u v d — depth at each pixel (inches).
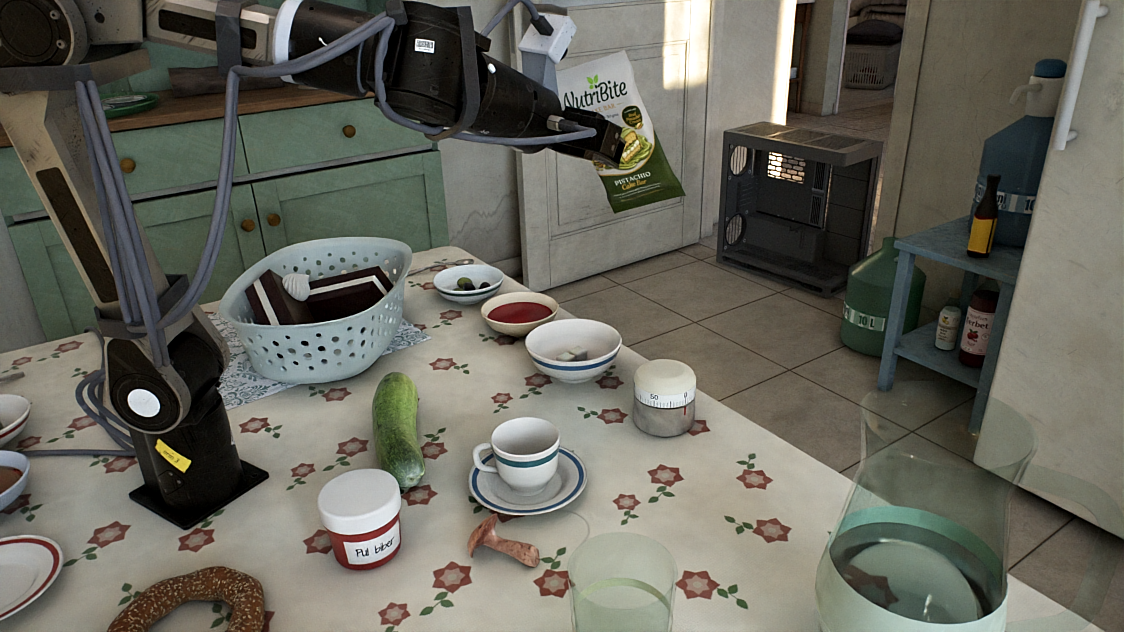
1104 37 54.28
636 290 117.25
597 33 107.42
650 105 117.60
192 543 25.73
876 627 17.54
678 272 123.16
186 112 73.71
